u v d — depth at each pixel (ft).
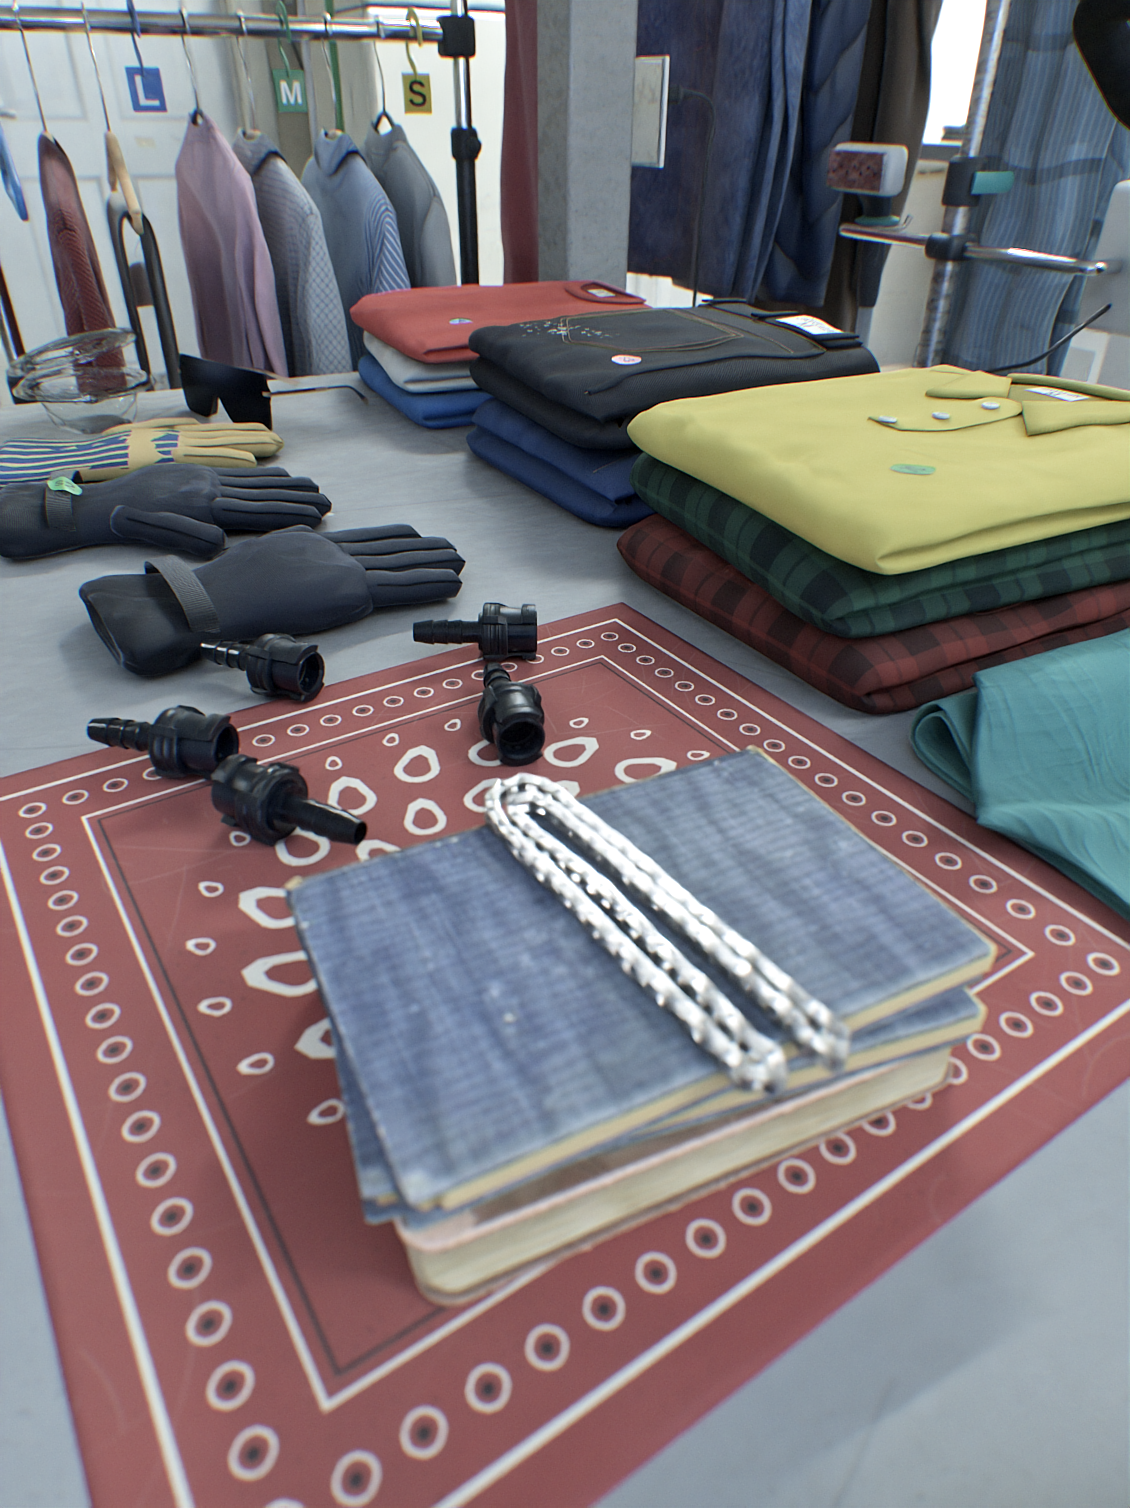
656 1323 0.870
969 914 1.312
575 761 1.605
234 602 1.895
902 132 4.925
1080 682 1.496
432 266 4.274
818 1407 0.816
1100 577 1.829
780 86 4.525
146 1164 0.995
